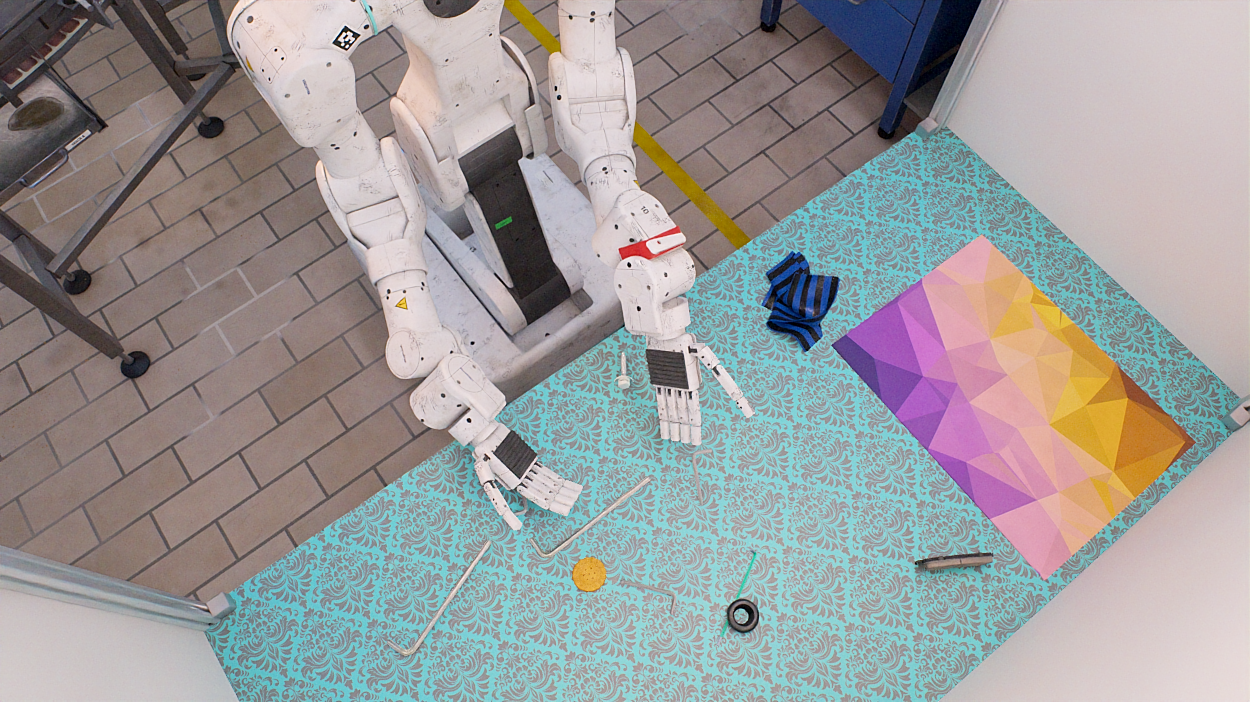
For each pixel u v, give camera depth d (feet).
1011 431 4.533
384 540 4.376
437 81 3.986
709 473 4.485
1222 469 3.939
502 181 5.004
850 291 4.897
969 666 4.075
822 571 4.271
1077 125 4.484
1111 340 4.743
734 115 8.416
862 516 4.378
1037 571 4.237
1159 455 4.462
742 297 4.895
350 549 4.360
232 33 3.396
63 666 2.904
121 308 7.690
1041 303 4.833
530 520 4.404
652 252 3.852
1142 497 4.384
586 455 4.537
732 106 8.461
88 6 5.037
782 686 4.058
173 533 6.852
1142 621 2.839
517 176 5.054
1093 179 4.601
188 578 6.705
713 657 4.118
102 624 3.333
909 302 4.851
